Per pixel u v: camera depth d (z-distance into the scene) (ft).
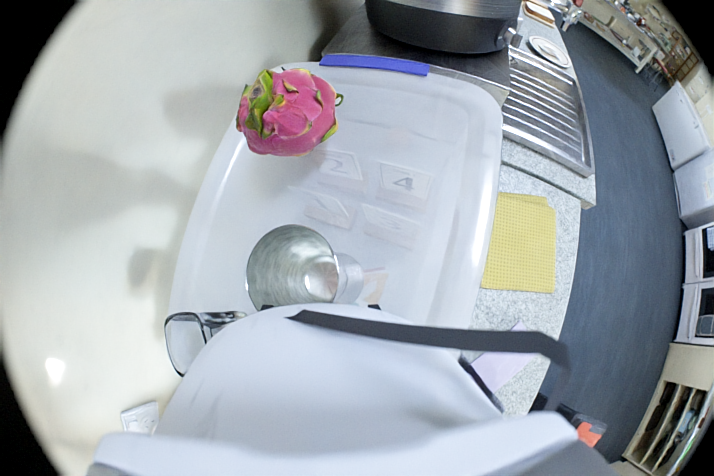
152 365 0.664
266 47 0.770
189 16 0.347
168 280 0.741
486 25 0.671
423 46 0.888
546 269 1.058
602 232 3.686
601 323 3.408
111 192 0.408
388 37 0.977
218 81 0.647
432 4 0.622
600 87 4.150
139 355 0.593
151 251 0.631
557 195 1.141
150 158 0.520
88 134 0.254
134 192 0.499
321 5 0.897
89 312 0.364
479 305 1.117
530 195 1.135
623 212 3.638
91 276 0.375
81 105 0.184
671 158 3.117
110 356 0.440
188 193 0.745
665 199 3.346
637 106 3.855
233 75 0.699
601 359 3.261
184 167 0.682
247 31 0.618
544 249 1.075
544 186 1.159
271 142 0.452
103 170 0.354
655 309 3.060
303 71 0.455
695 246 2.172
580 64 4.350
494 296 1.114
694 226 2.449
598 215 3.750
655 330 2.950
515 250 1.097
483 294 1.123
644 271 3.319
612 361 3.179
